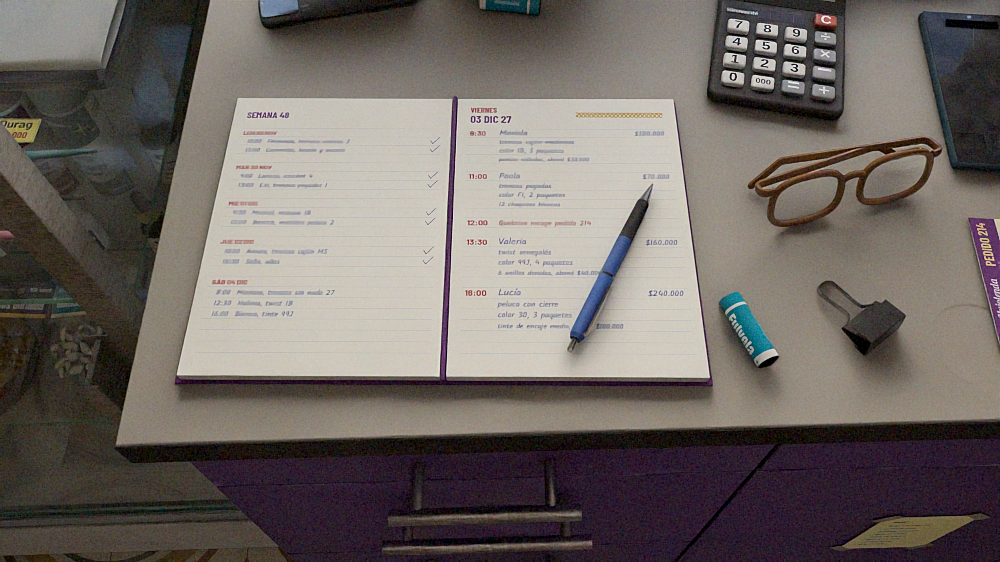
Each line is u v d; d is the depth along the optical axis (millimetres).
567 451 587
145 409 503
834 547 883
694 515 755
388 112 611
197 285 537
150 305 539
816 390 508
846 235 565
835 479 667
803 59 631
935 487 696
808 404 503
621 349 513
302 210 567
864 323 514
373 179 580
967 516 780
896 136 608
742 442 515
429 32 664
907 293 542
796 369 515
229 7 679
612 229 558
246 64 647
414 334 519
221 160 599
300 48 655
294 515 715
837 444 590
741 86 618
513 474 631
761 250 559
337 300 531
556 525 773
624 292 534
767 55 635
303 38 661
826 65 630
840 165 595
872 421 497
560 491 675
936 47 641
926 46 646
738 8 661
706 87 633
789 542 865
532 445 508
